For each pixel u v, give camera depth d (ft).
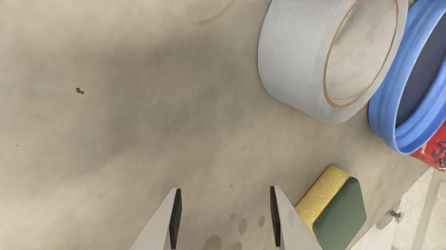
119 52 0.821
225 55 1.012
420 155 2.014
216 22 0.953
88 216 0.931
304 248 0.610
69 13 0.727
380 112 1.556
